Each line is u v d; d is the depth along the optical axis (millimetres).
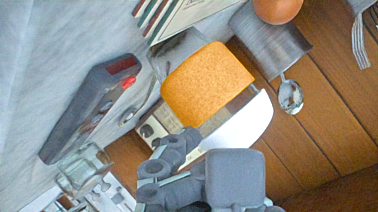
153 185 173
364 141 585
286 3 343
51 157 322
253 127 289
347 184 606
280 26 431
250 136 291
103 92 243
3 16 149
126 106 456
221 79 281
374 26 480
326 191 641
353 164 622
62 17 154
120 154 676
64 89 235
